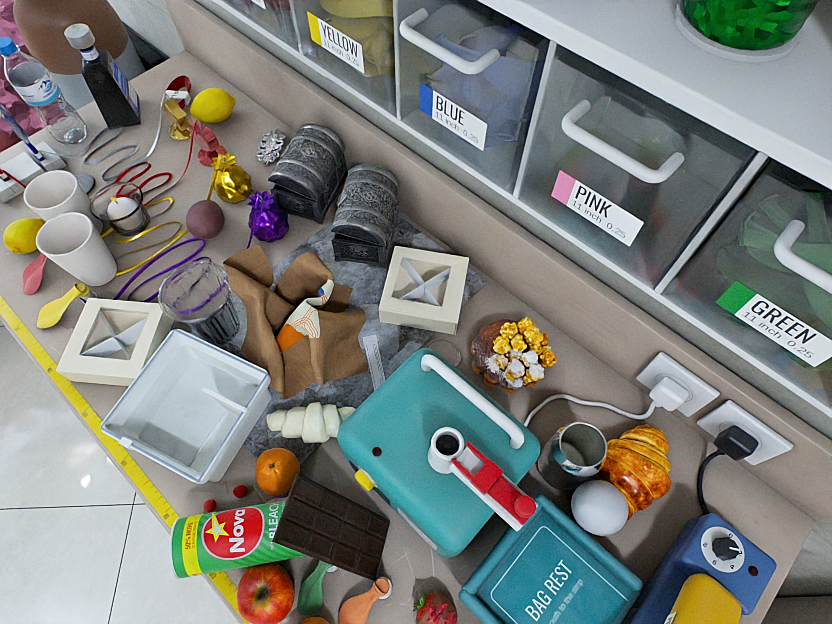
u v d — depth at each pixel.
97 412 0.774
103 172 0.996
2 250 0.910
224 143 1.033
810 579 0.846
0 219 0.942
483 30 0.515
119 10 1.360
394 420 0.639
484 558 0.639
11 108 1.532
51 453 1.637
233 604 0.657
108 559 1.496
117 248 0.913
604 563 0.629
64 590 1.459
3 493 1.580
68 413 1.699
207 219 0.877
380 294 0.868
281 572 0.633
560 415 0.775
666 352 0.694
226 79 1.114
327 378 0.763
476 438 0.629
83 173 0.995
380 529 0.682
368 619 0.650
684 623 0.551
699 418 0.737
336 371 0.784
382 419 0.640
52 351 0.820
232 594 0.662
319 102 0.903
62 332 0.836
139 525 1.539
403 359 0.813
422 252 0.860
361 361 0.809
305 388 0.790
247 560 0.617
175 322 0.845
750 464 0.724
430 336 0.832
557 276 0.753
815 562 0.806
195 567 0.609
